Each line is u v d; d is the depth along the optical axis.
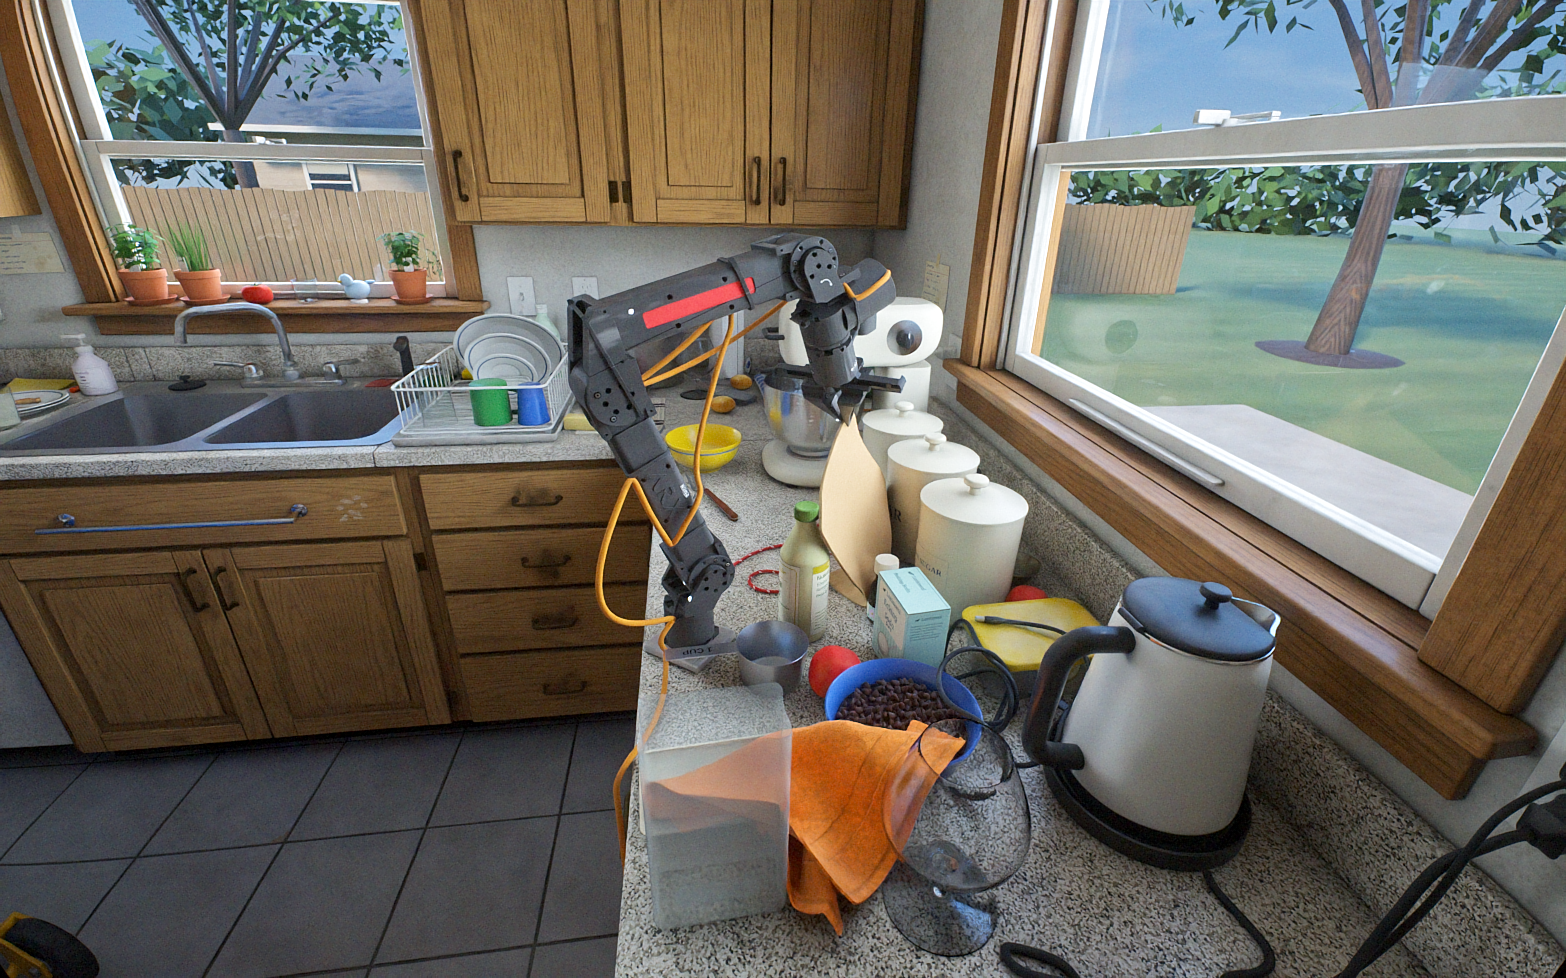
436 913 1.399
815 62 1.507
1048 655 0.569
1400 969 0.504
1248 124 0.714
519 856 1.521
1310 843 0.599
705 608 0.793
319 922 1.378
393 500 1.479
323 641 1.599
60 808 1.607
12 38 1.522
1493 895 0.459
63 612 1.480
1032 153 1.142
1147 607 0.572
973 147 1.290
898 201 1.653
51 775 1.695
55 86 1.611
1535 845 0.408
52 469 1.342
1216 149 0.757
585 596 1.646
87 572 1.449
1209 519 0.721
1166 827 0.574
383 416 1.844
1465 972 0.472
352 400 1.817
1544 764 0.437
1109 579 0.884
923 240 1.586
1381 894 0.536
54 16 1.592
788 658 0.824
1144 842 0.581
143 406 1.745
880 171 1.621
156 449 1.399
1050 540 1.030
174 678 1.584
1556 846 0.404
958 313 1.398
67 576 1.446
